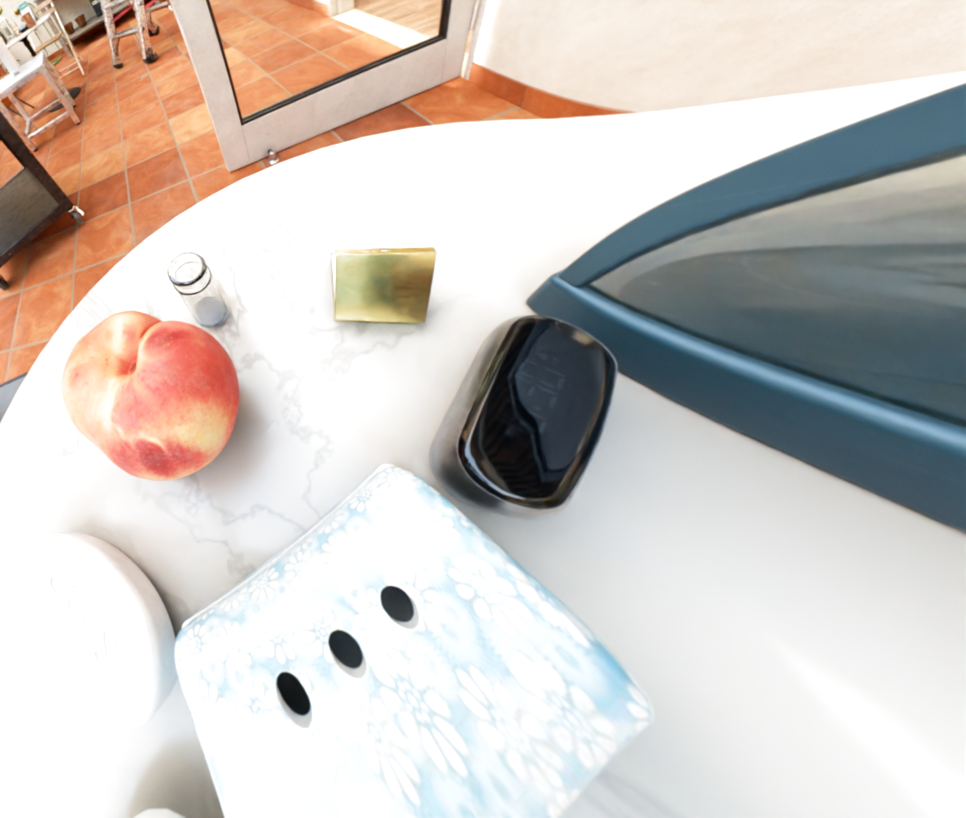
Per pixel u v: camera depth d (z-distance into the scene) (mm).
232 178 1304
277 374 176
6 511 199
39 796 106
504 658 62
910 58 454
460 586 68
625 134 143
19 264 1687
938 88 118
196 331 152
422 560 74
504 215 154
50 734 113
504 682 61
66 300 1343
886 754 69
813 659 73
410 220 186
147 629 107
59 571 142
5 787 111
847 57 471
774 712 72
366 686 66
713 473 85
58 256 1561
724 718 72
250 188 274
